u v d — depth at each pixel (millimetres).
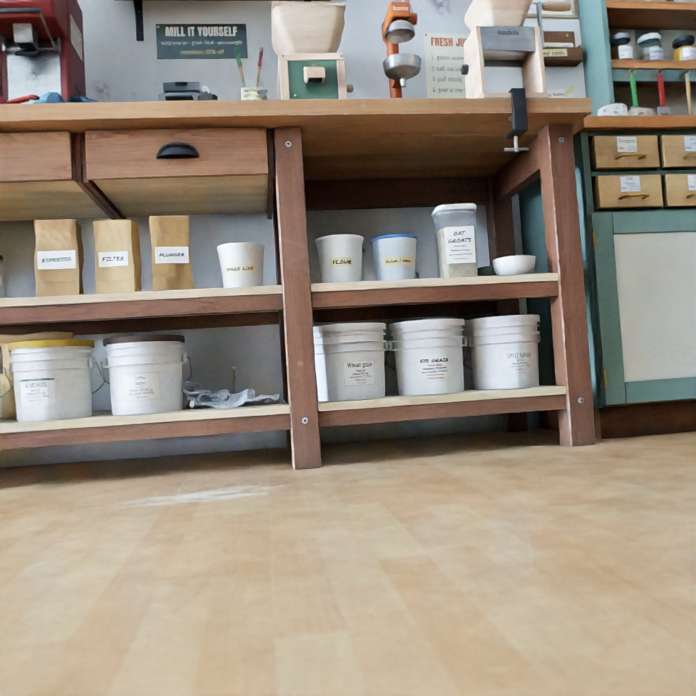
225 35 2210
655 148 1858
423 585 716
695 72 2264
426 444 2010
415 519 1030
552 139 1765
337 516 1087
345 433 2198
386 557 832
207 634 614
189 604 700
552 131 1766
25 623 669
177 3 2196
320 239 1726
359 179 2180
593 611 610
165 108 1566
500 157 2039
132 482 1601
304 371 1658
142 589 761
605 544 825
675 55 2319
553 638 557
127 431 1609
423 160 2023
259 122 1637
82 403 1698
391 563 805
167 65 2184
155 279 1682
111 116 1550
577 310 1755
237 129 1647
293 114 1605
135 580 797
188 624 642
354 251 1723
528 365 1819
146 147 1617
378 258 1773
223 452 2136
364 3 2277
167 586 767
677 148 1866
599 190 1831
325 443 2189
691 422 1898
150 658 567
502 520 987
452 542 883
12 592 776
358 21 2272
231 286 1726
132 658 569
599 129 1847
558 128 1768
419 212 2273
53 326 2045
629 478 1250
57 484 1640
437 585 713
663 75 2246
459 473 1438
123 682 523
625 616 593
